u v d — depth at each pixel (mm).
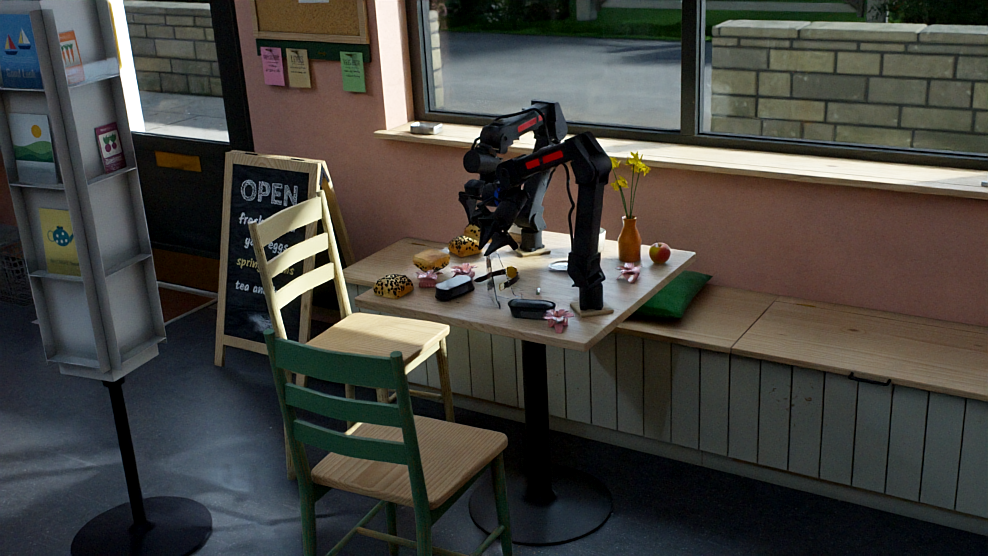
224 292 4336
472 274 3067
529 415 3214
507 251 3278
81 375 3026
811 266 3542
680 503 3317
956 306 3349
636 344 3455
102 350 2936
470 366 3843
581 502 3318
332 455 2780
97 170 2857
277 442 3787
